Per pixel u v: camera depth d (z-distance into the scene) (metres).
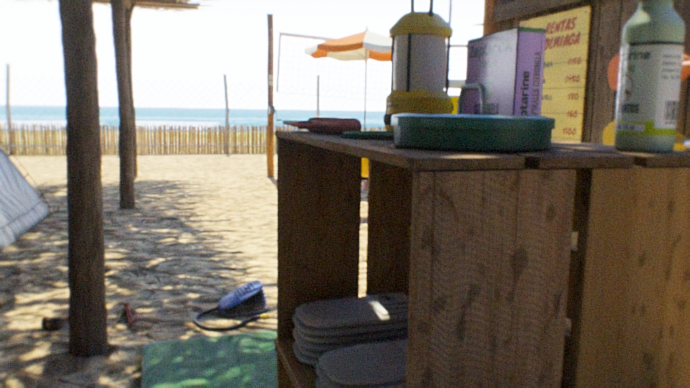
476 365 0.449
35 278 3.690
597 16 2.639
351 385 0.698
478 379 0.451
